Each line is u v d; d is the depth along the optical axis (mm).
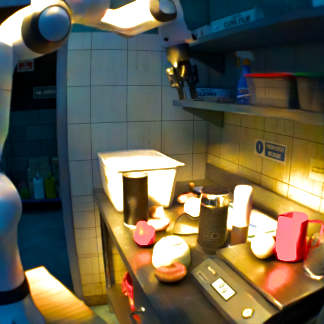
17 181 3825
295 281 638
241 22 1105
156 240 1079
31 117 3736
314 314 606
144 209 1186
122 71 1641
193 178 1921
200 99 1497
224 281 713
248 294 639
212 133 1842
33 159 3673
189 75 916
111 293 1706
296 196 1186
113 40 1586
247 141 1507
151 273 862
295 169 1187
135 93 1692
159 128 1781
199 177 1934
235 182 1577
